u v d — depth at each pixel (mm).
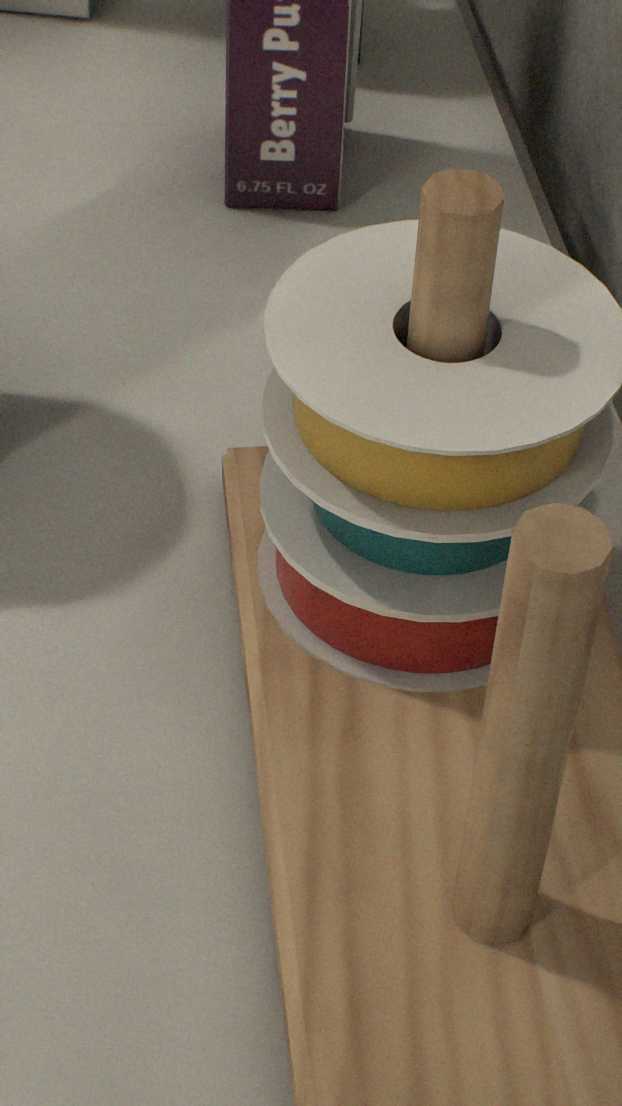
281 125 569
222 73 645
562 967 385
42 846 417
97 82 638
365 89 642
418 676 437
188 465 506
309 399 391
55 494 496
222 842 420
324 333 407
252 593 455
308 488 407
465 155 617
